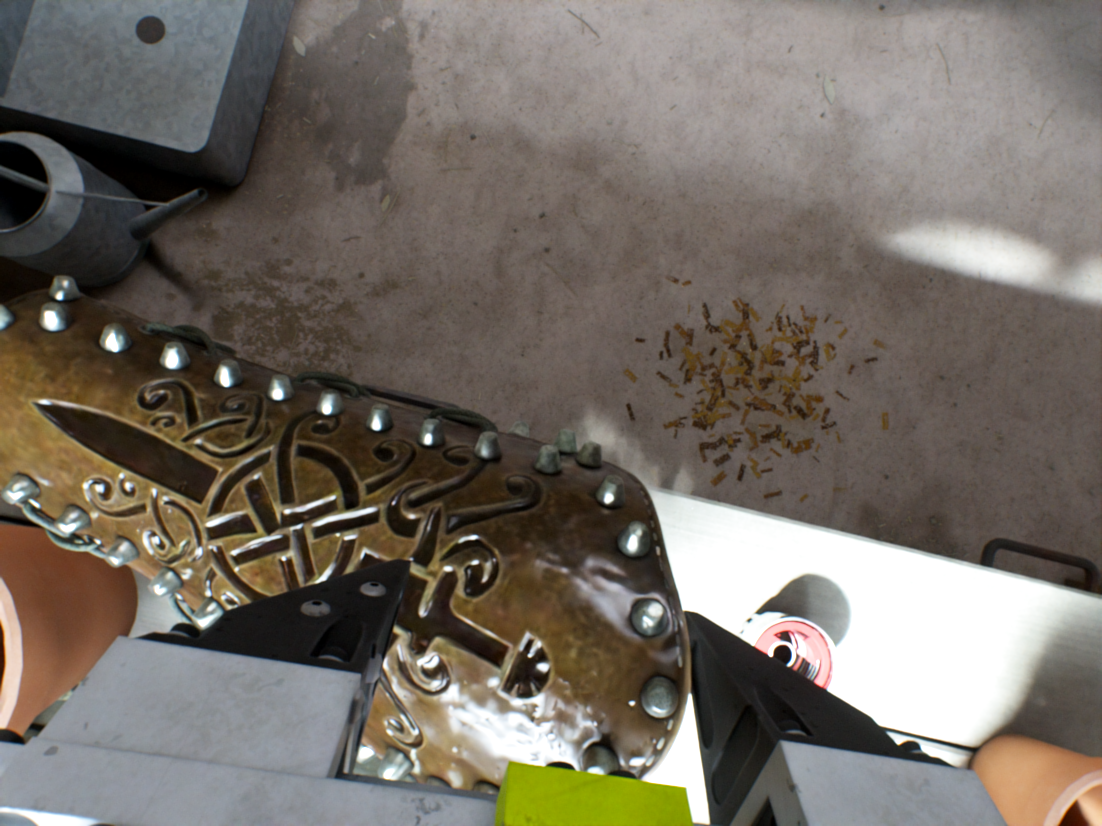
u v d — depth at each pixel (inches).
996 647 17.86
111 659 4.27
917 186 54.84
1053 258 54.81
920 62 55.56
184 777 3.69
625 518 7.87
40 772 3.54
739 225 54.13
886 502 53.02
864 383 53.60
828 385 53.50
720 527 17.83
